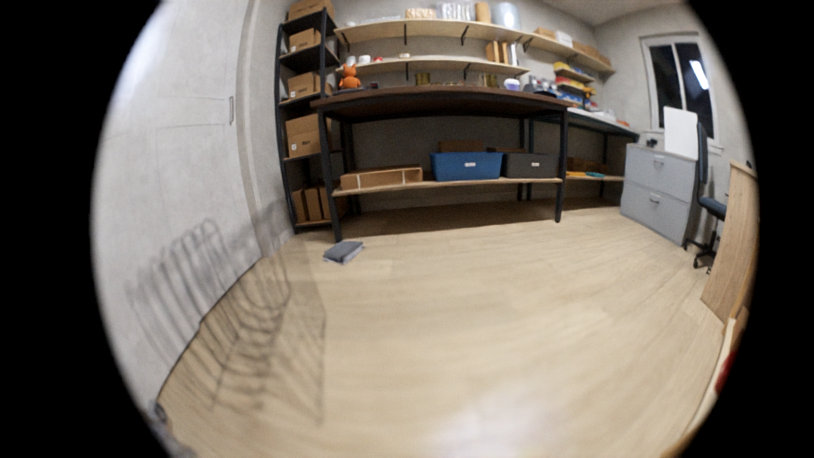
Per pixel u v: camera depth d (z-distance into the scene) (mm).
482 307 747
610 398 280
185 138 464
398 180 1317
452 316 719
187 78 352
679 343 250
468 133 1864
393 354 575
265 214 1174
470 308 749
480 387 449
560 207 1401
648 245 918
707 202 383
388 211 1977
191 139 509
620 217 1457
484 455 272
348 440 310
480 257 1095
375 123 1762
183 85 342
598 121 1326
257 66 872
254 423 264
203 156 621
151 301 224
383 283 932
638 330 428
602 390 316
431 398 434
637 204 1275
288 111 1414
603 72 1576
